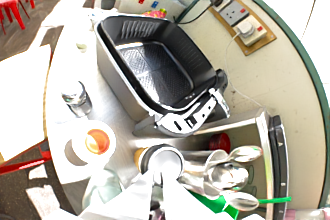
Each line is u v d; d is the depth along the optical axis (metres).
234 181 0.080
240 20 0.244
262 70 0.259
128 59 0.260
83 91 0.114
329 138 0.100
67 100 0.097
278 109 0.238
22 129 0.114
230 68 0.348
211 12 0.327
